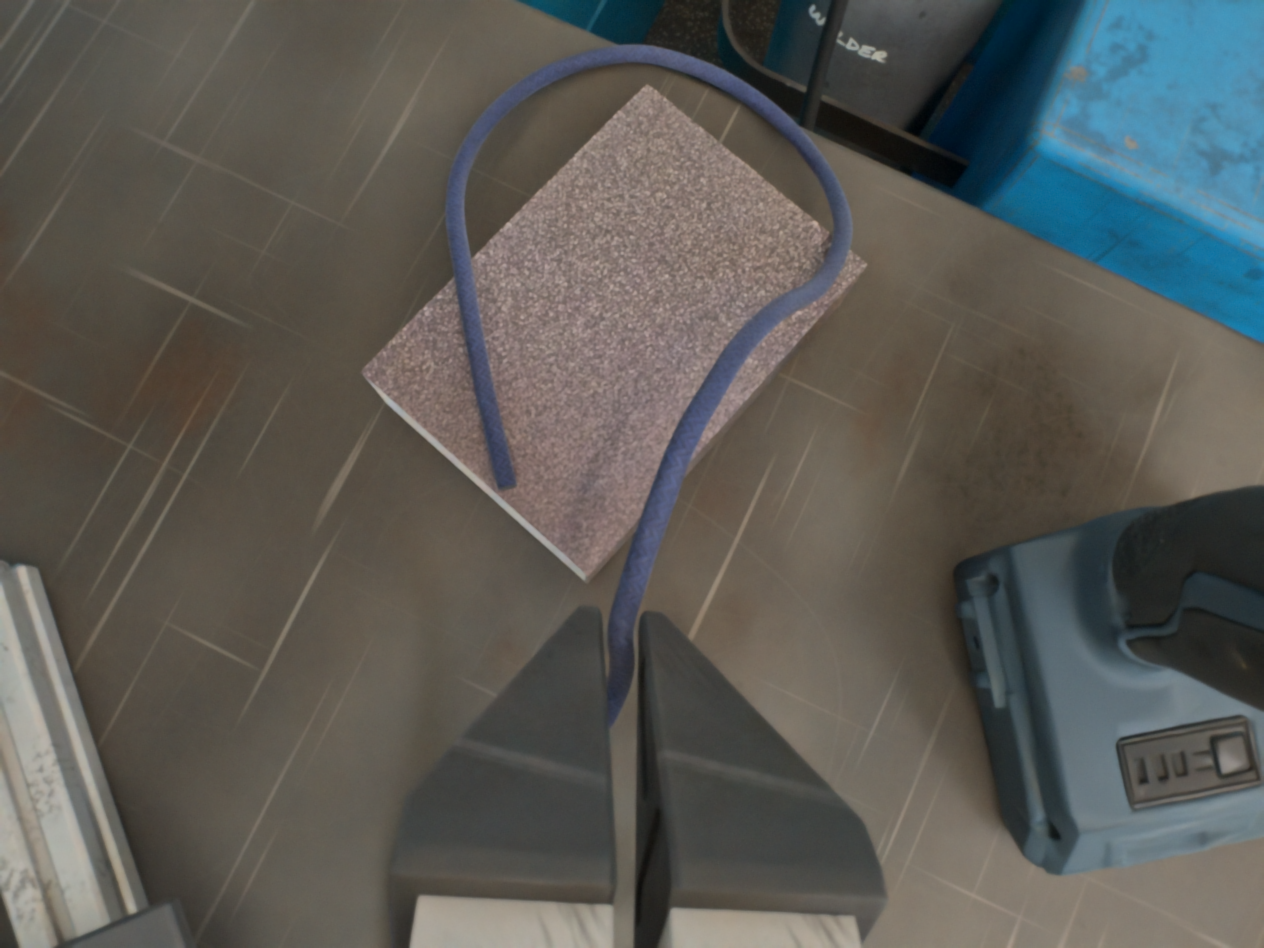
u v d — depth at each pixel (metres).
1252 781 0.204
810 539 0.240
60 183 0.250
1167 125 0.475
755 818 0.122
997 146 0.546
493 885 0.109
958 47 0.618
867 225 0.255
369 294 0.248
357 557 0.236
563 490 0.213
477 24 0.262
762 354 0.221
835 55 0.635
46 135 0.253
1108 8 0.486
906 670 0.235
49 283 0.246
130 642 0.230
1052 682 0.206
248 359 0.244
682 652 0.156
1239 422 0.249
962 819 0.229
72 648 0.230
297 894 0.222
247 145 0.254
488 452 0.215
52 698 0.219
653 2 1.154
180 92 0.256
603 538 0.212
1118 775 0.203
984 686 0.217
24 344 0.243
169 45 0.258
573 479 0.214
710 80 0.260
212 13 0.260
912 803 0.230
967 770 0.231
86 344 0.243
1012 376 0.249
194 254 0.248
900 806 0.230
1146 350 0.252
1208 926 0.227
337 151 0.254
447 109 0.257
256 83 0.257
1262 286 0.495
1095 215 0.505
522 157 0.256
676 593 0.237
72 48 0.257
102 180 0.251
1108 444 0.247
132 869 0.218
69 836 0.203
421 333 0.219
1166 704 0.206
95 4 0.260
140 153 0.253
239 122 0.255
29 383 0.241
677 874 0.113
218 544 0.235
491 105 0.247
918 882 0.227
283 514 0.237
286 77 0.258
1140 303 0.254
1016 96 0.561
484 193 0.254
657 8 1.186
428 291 0.248
